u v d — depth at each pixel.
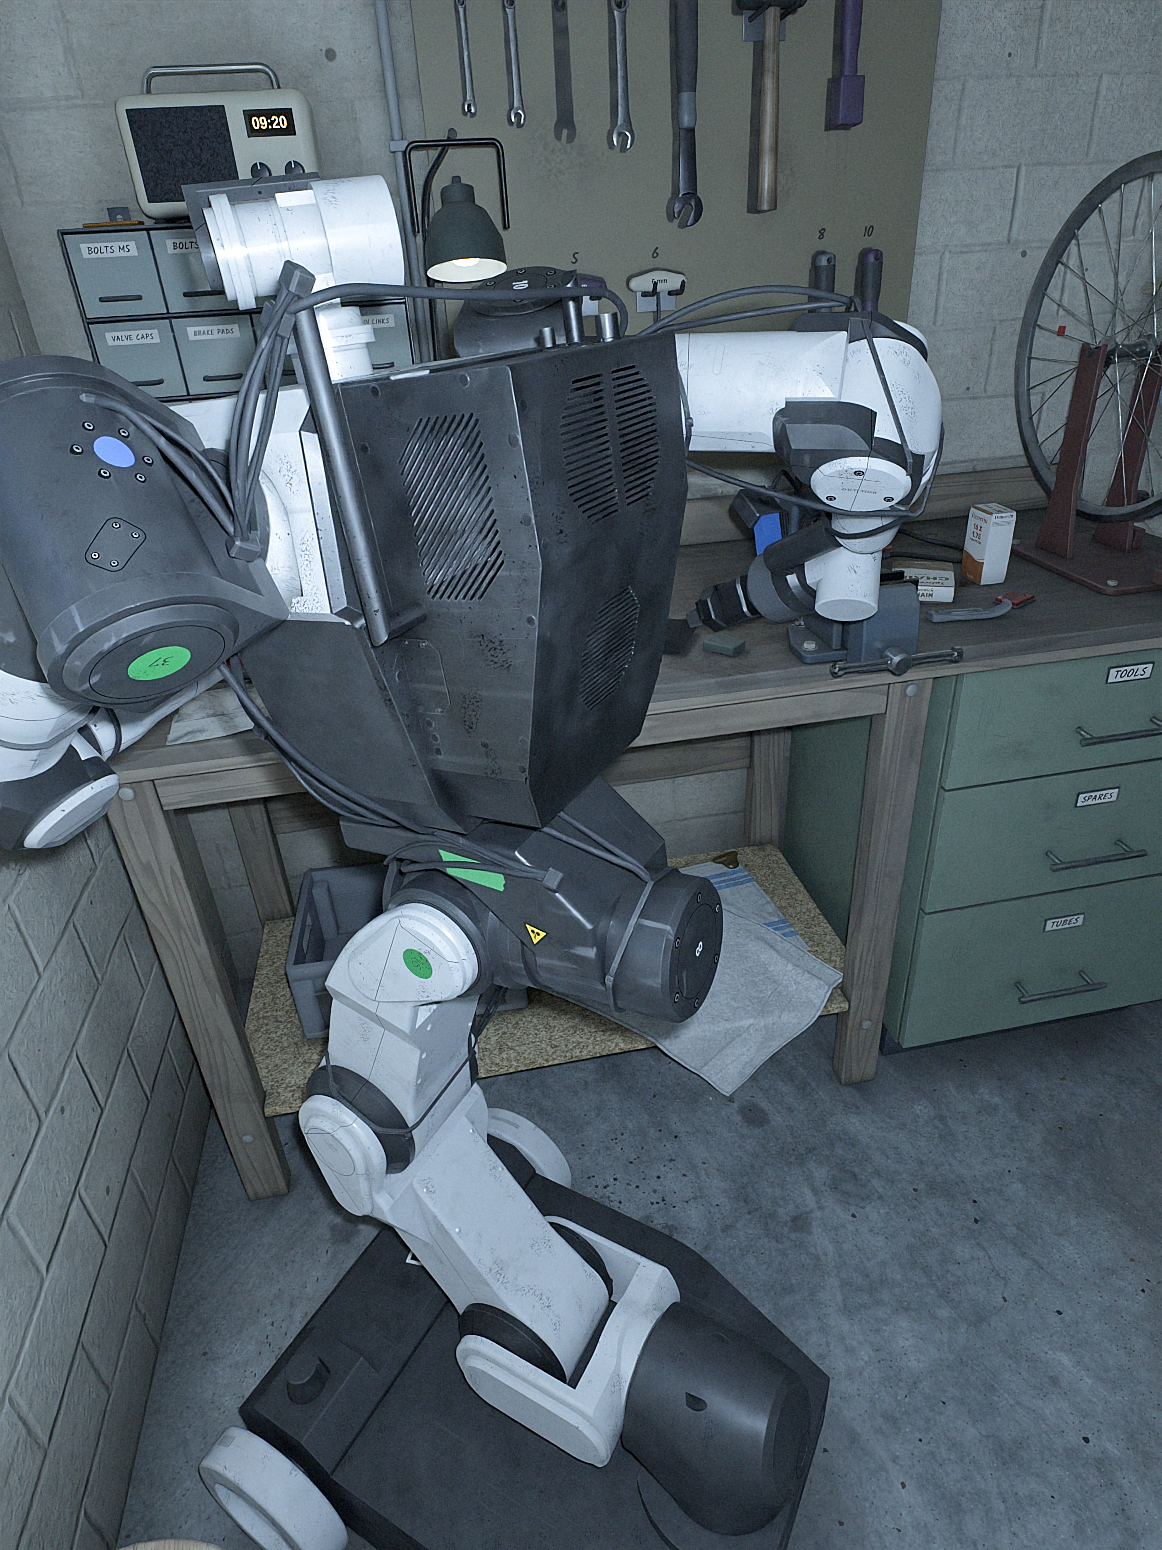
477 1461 1.057
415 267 1.447
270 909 1.905
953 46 1.460
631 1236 1.291
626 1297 1.047
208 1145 1.671
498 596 0.508
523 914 0.674
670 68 1.378
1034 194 1.589
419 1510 1.018
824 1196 1.516
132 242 1.254
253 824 1.803
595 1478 1.036
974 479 1.796
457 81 1.337
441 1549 0.986
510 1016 1.631
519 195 1.420
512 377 0.444
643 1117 1.675
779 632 1.324
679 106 1.374
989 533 1.419
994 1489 1.148
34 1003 1.126
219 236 0.543
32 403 0.421
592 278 1.494
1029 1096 1.671
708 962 0.716
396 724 0.576
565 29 1.332
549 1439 1.003
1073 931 1.599
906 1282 1.383
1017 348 1.634
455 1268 1.039
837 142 1.467
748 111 1.424
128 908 1.469
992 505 1.449
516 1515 1.009
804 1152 1.592
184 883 1.245
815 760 1.878
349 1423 1.083
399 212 1.427
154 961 1.552
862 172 1.494
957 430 1.767
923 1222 1.466
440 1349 1.169
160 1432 1.255
